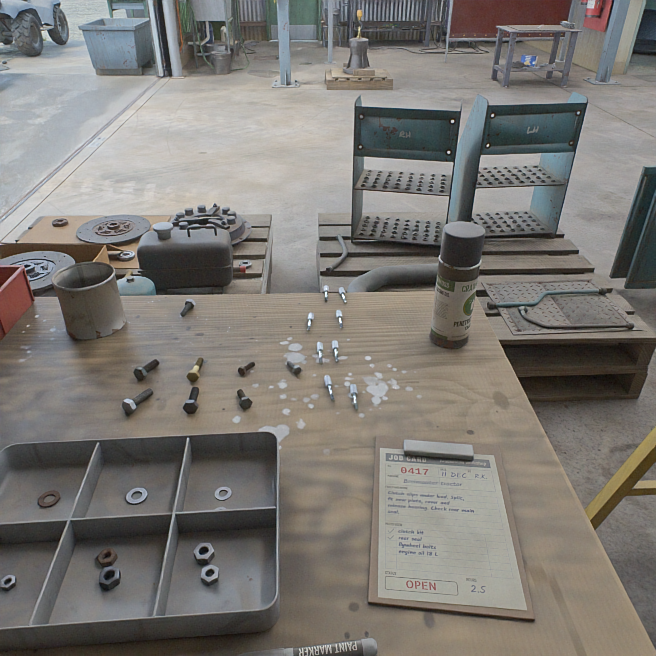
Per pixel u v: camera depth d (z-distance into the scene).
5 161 4.561
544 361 2.076
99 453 0.722
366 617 0.572
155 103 6.310
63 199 3.876
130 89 6.927
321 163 4.551
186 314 1.048
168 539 0.603
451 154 2.316
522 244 2.621
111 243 2.561
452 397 0.854
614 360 2.082
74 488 0.704
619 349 2.140
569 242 2.639
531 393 2.150
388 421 0.810
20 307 1.036
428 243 2.567
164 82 7.307
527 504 0.689
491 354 0.945
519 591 0.591
